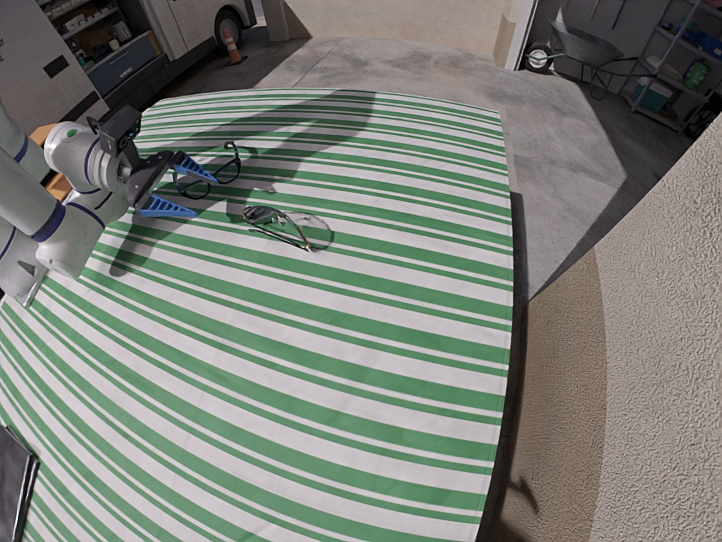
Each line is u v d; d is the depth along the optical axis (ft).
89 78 4.931
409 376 1.199
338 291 1.411
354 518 0.922
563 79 7.912
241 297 1.425
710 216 0.966
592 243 4.392
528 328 3.552
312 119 2.160
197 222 1.701
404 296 1.379
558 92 7.289
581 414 1.917
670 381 1.105
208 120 2.353
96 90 5.079
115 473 0.976
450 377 1.182
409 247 1.508
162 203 1.236
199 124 2.338
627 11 5.044
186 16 6.698
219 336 1.329
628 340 1.607
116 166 1.131
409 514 0.917
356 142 1.962
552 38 7.248
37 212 0.940
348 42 9.480
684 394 0.970
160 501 0.932
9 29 2.399
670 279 1.280
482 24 7.876
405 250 1.500
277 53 9.431
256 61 9.193
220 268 1.518
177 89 8.870
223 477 1.008
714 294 0.906
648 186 5.128
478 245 1.492
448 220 1.581
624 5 4.939
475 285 1.382
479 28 8.061
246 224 1.655
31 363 1.256
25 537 0.698
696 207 1.078
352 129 2.048
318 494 0.976
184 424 1.120
